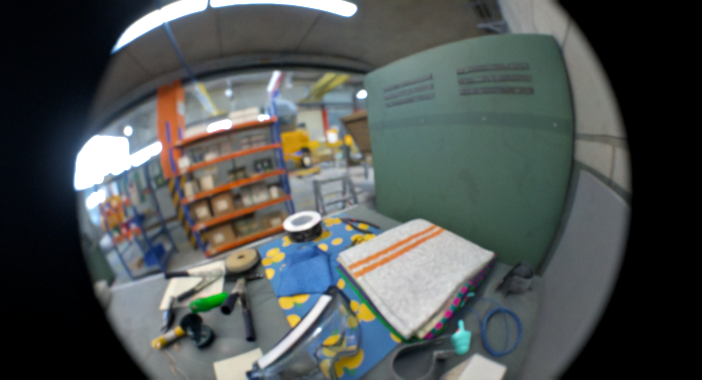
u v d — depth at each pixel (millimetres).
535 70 131
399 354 144
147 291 146
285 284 290
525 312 120
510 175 275
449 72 315
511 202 284
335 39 1756
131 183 652
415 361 132
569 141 119
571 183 131
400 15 1194
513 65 171
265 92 15889
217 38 883
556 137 148
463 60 268
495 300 178
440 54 308
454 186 419
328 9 1058
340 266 343
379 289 243
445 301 178
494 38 170
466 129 342
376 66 2930
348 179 1915
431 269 263
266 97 16152
